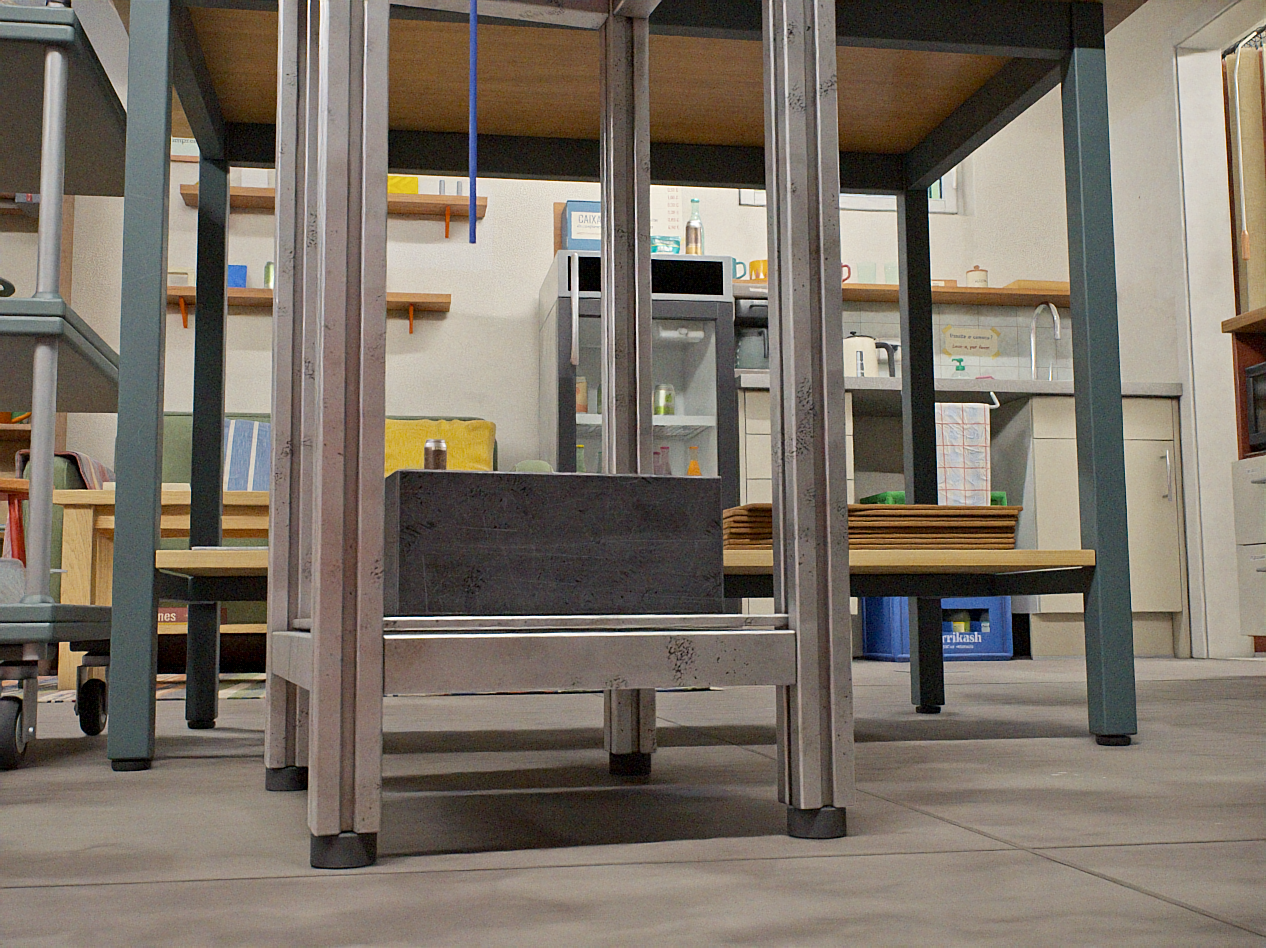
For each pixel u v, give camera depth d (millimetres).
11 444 4584
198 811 1111
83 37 1529
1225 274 4688
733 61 1856
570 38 1777
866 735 1759
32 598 1417
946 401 4766
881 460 5102
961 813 1063
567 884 793
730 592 1823
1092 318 1638
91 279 4710
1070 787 1215
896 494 4518
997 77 1896
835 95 1006
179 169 4798
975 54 1839
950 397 4679
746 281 4876
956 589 1874
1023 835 954
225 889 788
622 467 1360
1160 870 820
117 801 1177
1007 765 1396
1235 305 4784
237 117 2046
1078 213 1659
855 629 5018
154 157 1479
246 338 4774
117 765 1413
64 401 1869
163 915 719
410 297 4731
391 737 1792
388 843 944
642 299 1385
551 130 2112
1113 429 1627
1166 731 1779
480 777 1332
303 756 1242
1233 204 4820
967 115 1993
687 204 5085
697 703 2438
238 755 1570
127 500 1438
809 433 972
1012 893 757
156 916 717
